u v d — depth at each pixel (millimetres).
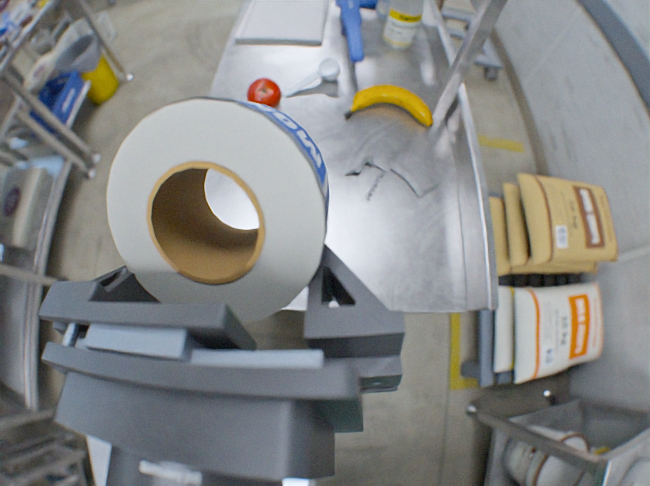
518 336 884
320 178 101
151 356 71
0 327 932
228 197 481
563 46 1078
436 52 555
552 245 815
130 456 54
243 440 55
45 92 1150
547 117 1343
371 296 100
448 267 461
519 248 949
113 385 65
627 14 584
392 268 458
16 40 642
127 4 1902
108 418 58
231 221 470
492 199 1140
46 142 1023
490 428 1134
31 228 1080
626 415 638
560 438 678
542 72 1312
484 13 294
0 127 699
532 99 1458
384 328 91
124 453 55
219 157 90
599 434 791
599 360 925
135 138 87
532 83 1429
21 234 1023
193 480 53
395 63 574
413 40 568
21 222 1034
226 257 124
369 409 1163
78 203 1364
